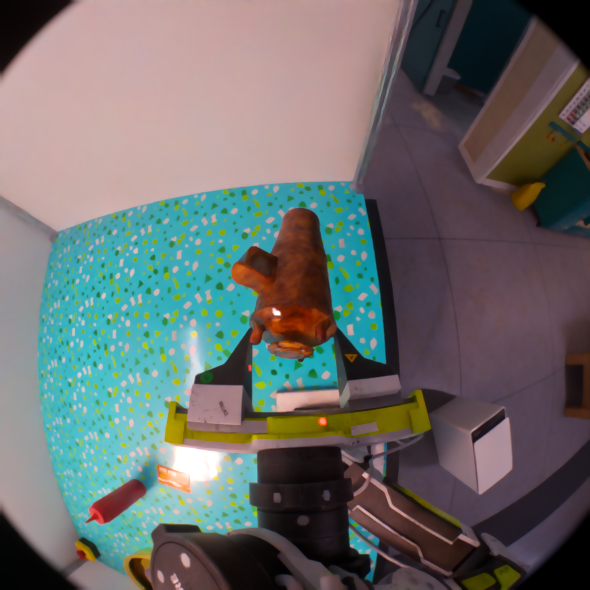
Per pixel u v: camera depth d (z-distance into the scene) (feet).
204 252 1.658
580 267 4.606
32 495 0.717
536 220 5.011
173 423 0.454
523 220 4.999
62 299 1.617
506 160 4.090
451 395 4.073
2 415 0.811
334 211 1.705
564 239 4.863
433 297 4.558
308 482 0.339
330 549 0.249
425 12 3.430
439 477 3.626
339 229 1.670
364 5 0.451
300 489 0.305
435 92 6.422
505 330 4.315
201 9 0.433
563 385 3.783
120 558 0.945
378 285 1.572
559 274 4.577
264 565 0.167
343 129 1.239
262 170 1.607
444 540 0.440
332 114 1.125
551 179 3.797
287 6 0.480
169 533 0.179
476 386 4.074
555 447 3.304
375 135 1.206
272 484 0.333
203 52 0.660
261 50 0.703
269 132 1.253
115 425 1.365
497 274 4.633
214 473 1.299
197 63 0.713
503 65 4.134
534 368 4.027
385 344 1.492
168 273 1.631
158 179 1.520
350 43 0.664
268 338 0.646
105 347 1.511
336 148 1.409
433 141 5.620
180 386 1.447
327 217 1.694
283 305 0.564
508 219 4.996
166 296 1.592
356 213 1.699
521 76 2.107
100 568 0.757
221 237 1.680
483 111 3.893
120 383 1.446
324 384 1.438
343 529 0.290
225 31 0.573
